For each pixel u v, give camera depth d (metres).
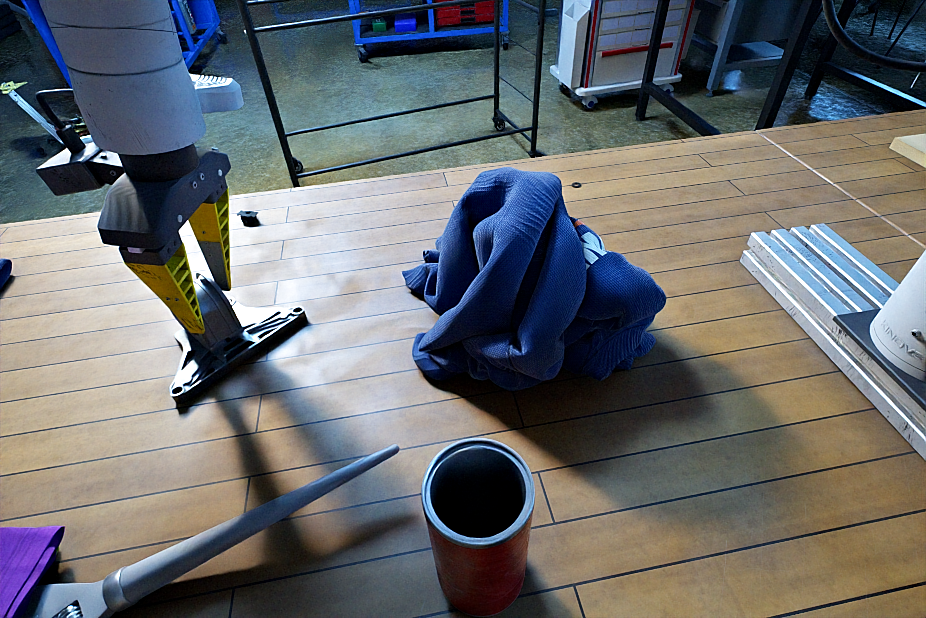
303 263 0.606
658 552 0.347
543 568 0.343
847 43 0.306
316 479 0.398
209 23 4.449
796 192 0.673
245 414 0.447
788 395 0.437
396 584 0.339
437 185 0.729
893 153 0.739
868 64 3.473
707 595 0.326
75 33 0.295
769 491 0.375
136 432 0.439
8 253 0.650
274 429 0.434
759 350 0.475
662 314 0.516
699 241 0.604
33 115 2.786
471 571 0.266
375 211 0.685
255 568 0.351
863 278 0.483
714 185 0.696
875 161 0.724
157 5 0.311
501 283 0.404
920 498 0.366
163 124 0.340
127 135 0.334
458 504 0.324
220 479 0.402
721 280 0.551
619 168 0.742
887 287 0.473
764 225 0.622
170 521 0.378
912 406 0.390
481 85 3.505
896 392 0.402
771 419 0.420
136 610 0.335
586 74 2.936
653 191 0.691
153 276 0.390
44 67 4.269
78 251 0.646
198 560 0.336
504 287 0.406
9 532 0.351
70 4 0.285
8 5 5.153
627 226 0.633
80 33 0.295
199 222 0.458
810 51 3.718
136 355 0.506
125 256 0.371
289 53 4.253
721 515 0.364
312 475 0.401
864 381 0.430
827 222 0.621
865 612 0.315
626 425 0.422
